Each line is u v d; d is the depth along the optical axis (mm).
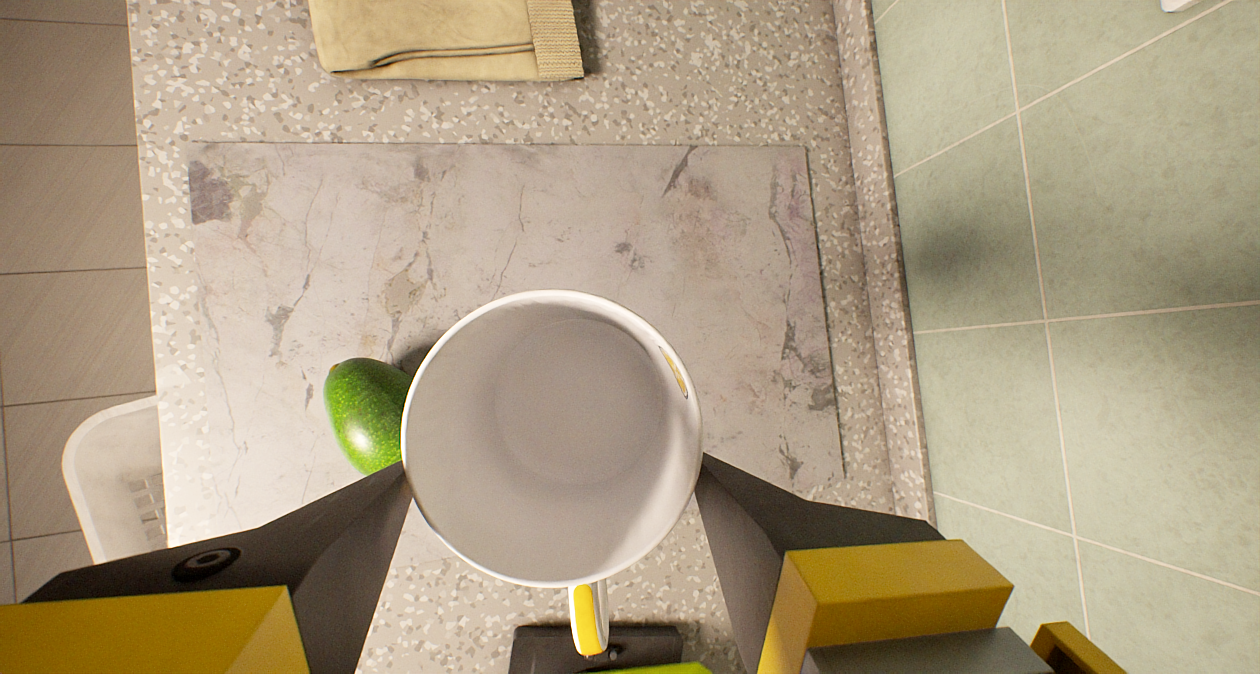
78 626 59
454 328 115
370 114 353
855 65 436
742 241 417
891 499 443
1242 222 218
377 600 100
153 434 924
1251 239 215
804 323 428
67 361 1016
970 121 341
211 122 329
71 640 58
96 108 1052
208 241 321
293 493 325
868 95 424
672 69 414
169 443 313
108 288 1040
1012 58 308
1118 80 256
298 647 70
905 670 71
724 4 430
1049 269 299
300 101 343
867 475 439
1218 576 237
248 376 322
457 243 360
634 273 392
